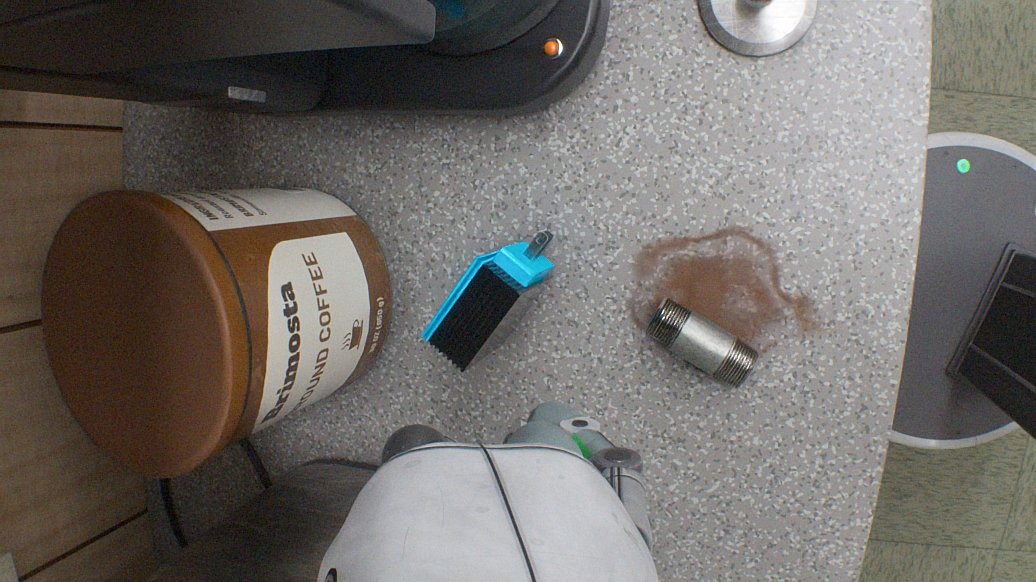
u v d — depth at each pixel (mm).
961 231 903
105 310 316
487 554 107
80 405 334
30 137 422
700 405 393
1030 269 798
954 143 890
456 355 363
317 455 485
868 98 341
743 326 379
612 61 382
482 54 362
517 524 114
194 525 542
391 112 399
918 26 326
